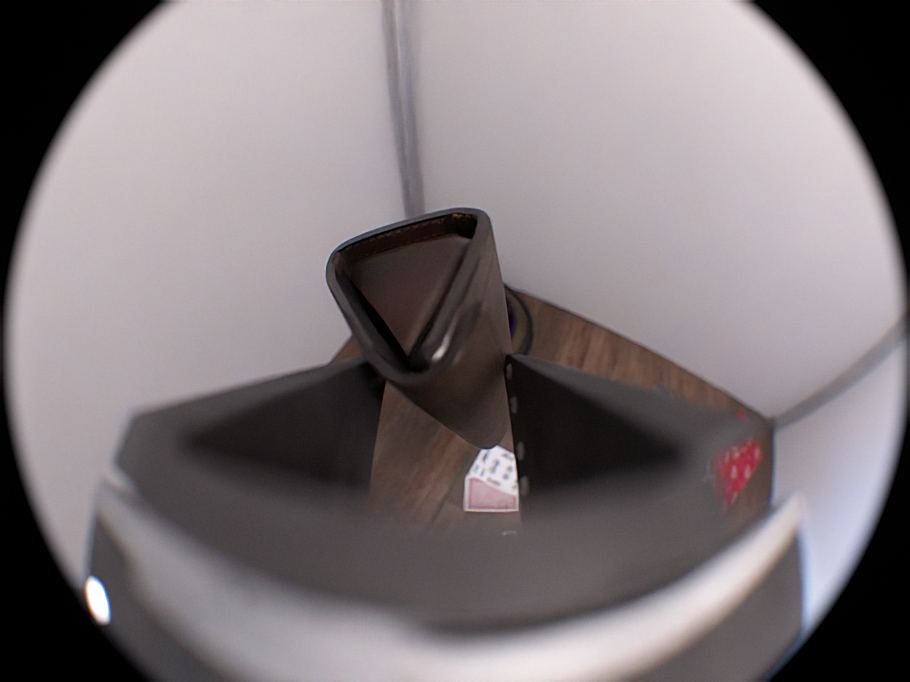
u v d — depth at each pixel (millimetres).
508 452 421
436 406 84
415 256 112
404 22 180
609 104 213
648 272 394
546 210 416
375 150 362
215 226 193
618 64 153
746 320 305
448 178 450
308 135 239
